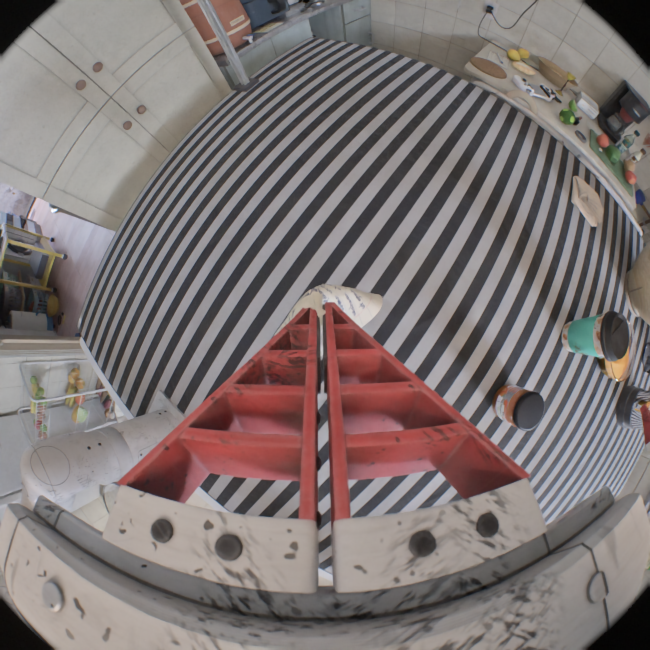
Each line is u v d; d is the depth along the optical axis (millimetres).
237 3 332
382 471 50
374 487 374
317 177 418
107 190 580
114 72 283
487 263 364
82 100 273
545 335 338
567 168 327
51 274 1855
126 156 558
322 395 397
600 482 269
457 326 369
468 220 372
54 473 145
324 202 413
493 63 468
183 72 470
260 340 417
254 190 436
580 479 289
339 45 438
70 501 155
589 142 401
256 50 595
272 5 437
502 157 361
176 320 447
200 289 441
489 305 361
